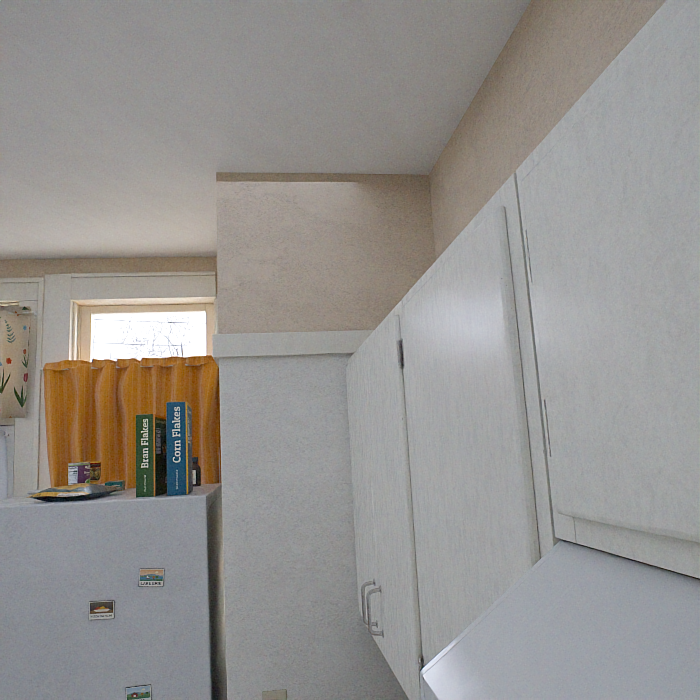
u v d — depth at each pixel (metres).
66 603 1.641
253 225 1.855
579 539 0.489
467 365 0.715
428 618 0.925
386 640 1.273
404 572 1.083
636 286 0.385
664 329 0.359
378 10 1.202
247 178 1.879
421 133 1.702
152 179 1.889
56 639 1.621
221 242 1.831
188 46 1.277
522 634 0.438
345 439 1.780
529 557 0.561
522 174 0.575
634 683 0.319
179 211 2.152
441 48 1.332
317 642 1.670
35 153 1.680
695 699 0.282
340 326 1.838
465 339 0.719
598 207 0.426
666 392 0.359
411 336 0.981
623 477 0.406
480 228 0.658
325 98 1.504
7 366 2.394
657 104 0.357
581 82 1.021
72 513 1.684
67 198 1.985
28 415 2.423
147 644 1.652
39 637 1.616
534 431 0.567
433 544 0.886
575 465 0.470
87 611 1.645
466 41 1.312
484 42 1.318
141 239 2.405
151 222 2.237
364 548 1.533
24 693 1.586
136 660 1.641
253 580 1.675
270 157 1.794
